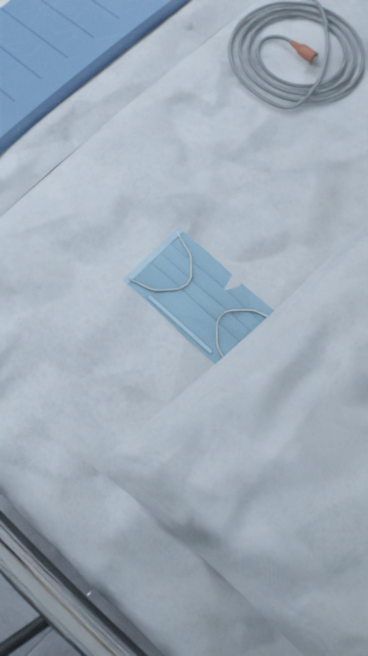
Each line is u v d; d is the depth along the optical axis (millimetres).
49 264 1038
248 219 1060
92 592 1537
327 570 790
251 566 810
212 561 841
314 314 872
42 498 941
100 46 1149
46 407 978
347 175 1083
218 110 1116
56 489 944
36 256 1042
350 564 782
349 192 1074
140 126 1105
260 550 803
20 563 685
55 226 1057
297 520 793
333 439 813
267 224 1058
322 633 784
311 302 884
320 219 1061
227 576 838
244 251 1045
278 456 816
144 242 1049
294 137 1101
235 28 1155
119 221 1059
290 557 795
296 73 1139
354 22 1172
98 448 961
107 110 1123
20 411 975
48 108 1113
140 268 1034
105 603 1530
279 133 1104
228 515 813
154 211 1063
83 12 1171
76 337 1007
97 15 1169
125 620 1520
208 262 1038
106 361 997
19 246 1047
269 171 1083
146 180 1077
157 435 859
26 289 1026
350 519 785
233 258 1041
